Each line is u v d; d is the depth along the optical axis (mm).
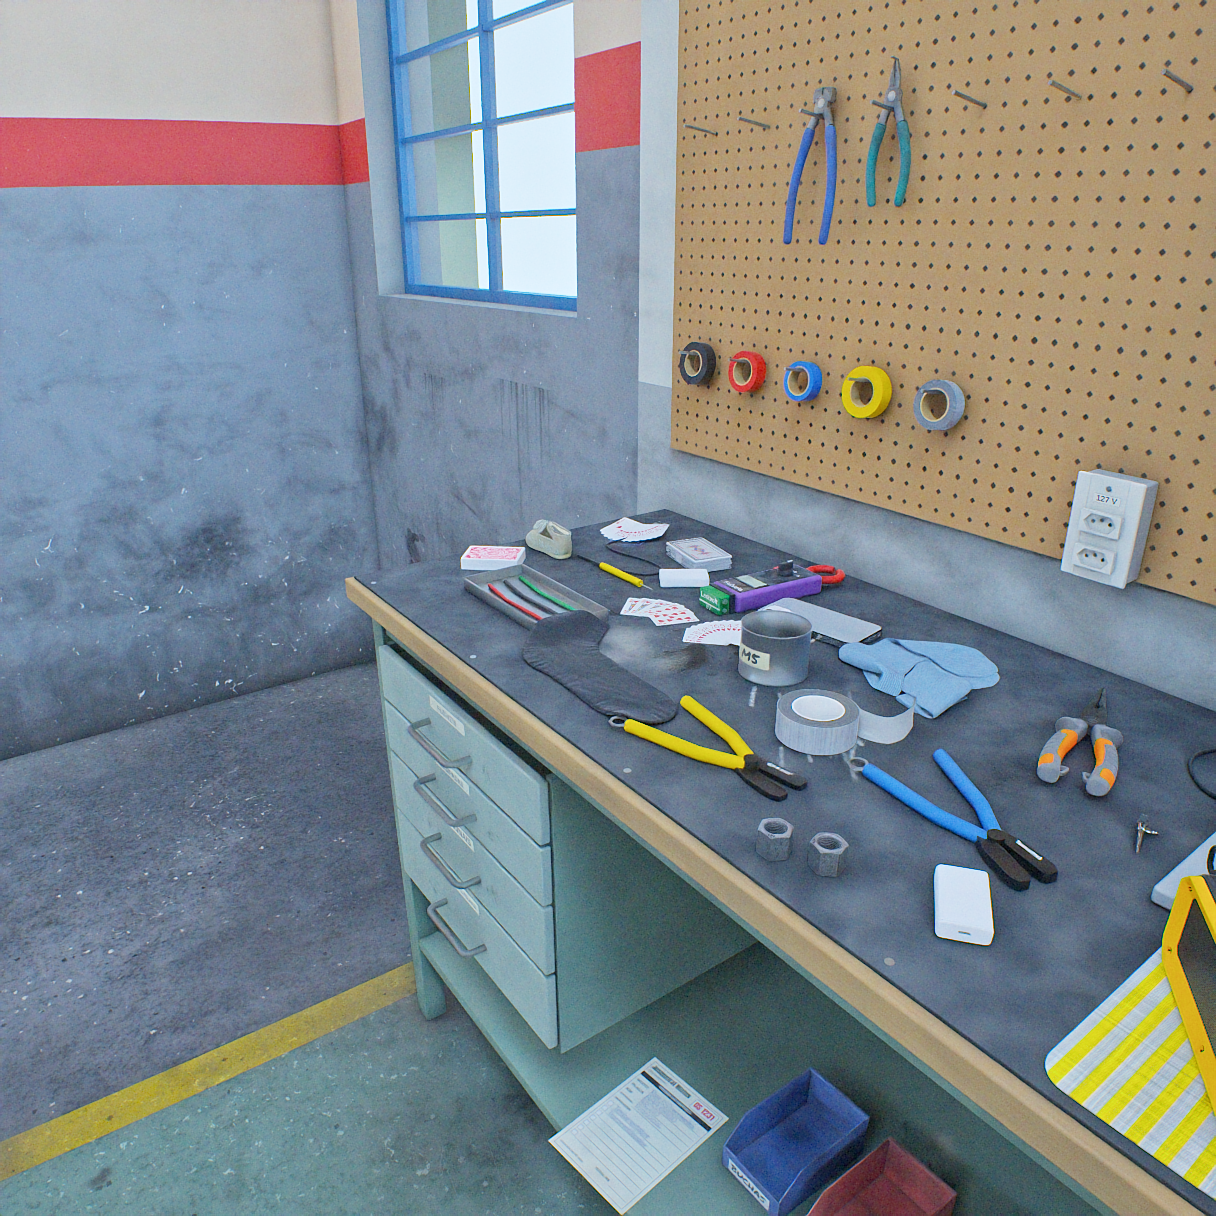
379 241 2485
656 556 1434
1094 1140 503
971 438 1121
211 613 2736
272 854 2133
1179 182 860
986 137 1010
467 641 1141
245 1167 1392
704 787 840
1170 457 931
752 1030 1410
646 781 849
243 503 2690
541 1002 1156
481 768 1135
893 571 1294
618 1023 1425
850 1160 1191
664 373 1606
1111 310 945
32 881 2026
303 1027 1657
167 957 1817
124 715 2674
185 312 2432
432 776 1276
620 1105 1285
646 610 1227
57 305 2248
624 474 1774
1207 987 550
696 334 1486
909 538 1258
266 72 2354
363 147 2403
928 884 710
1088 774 822
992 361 1073
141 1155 1405
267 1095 1519
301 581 2875
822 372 1291
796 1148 1215
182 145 2297
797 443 1362
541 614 1212
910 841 762
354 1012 1692
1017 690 1011
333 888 2023
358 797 2354
